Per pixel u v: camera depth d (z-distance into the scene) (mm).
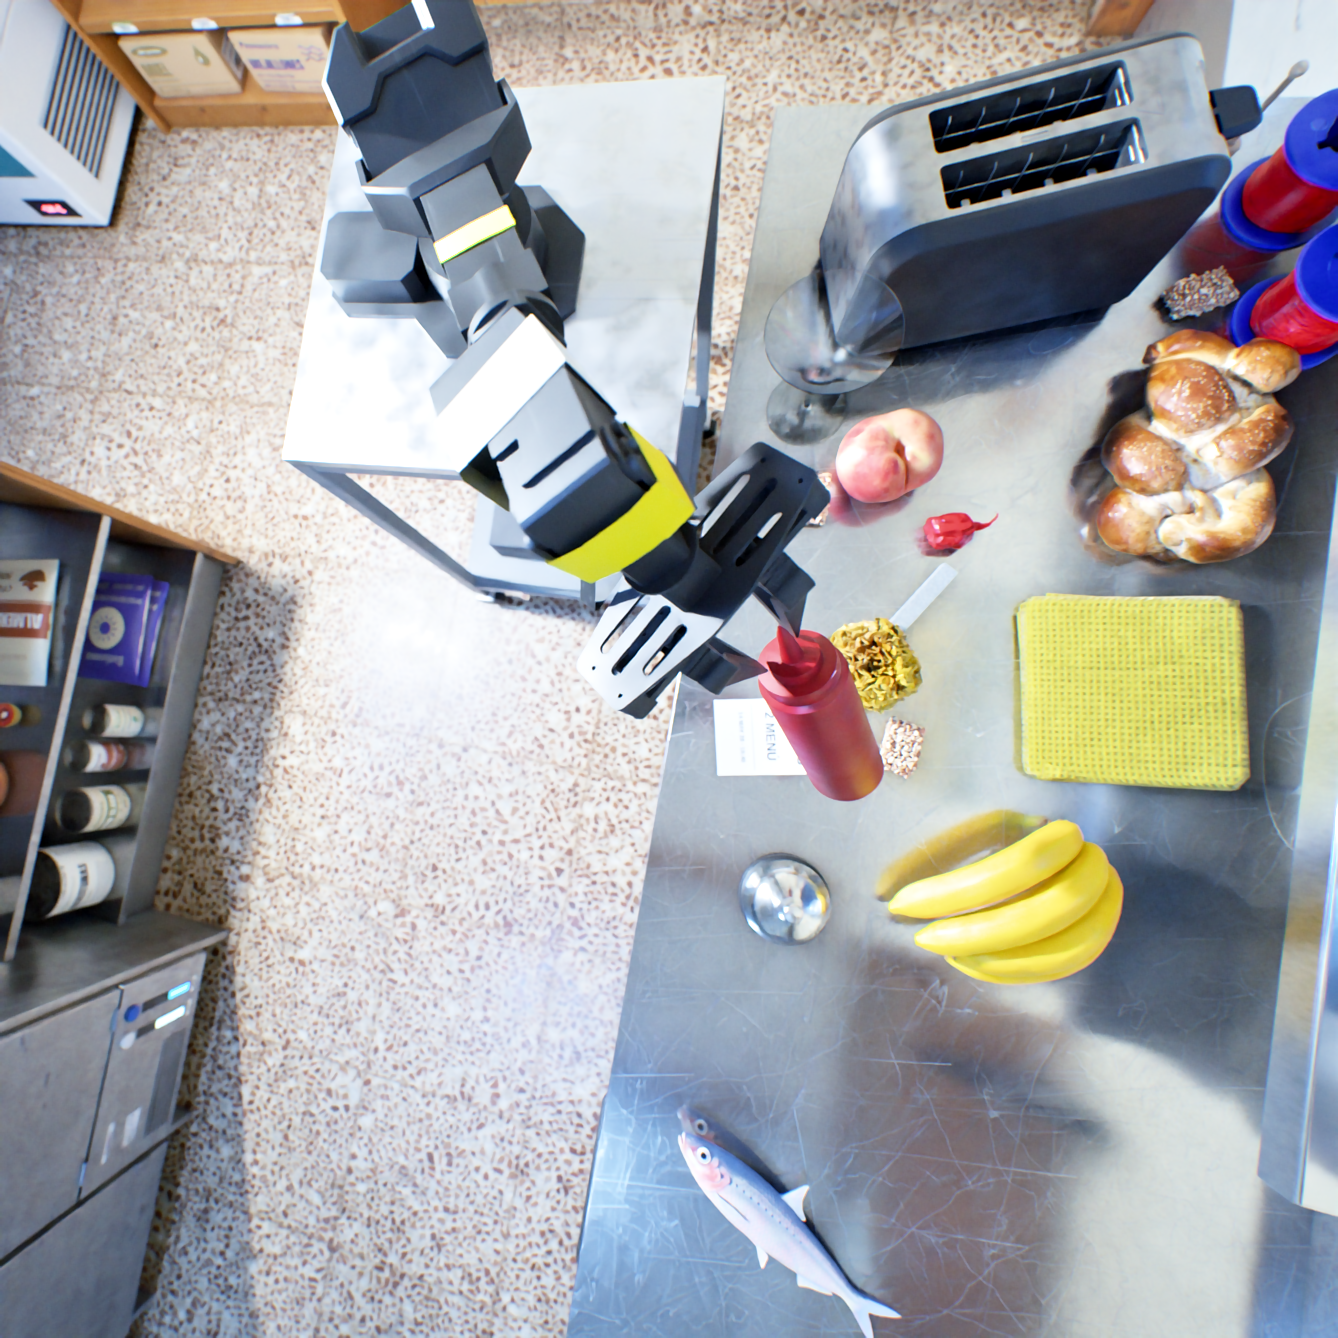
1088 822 686
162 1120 1681
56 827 1808
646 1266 732
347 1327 1684
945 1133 686
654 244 801
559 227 818
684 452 1495
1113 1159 655
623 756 1676
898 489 699
